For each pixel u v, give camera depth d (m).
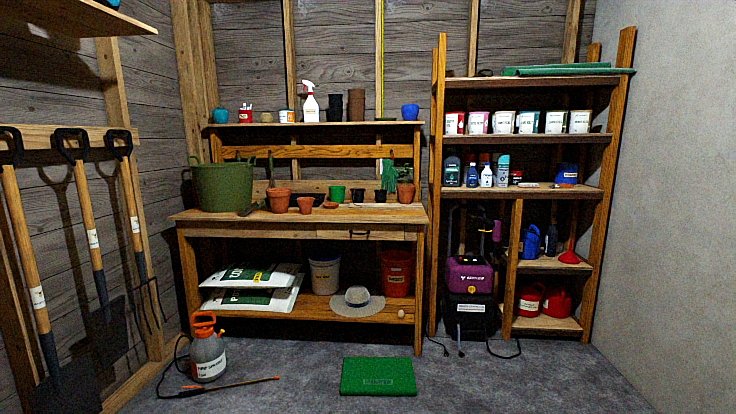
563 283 2.296
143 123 1.840
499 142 1.858
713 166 1.291
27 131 1.159
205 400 1.649
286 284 2.028
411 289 2.335
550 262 2.039
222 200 1.963
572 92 2.072
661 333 1.534
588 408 1.574
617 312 1.838
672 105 1.485
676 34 1.466
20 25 1.226
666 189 1.514
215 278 2.079
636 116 1.707
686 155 1.412
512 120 1.876
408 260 2.178
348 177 2.432
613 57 1.890
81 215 1.477
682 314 1.423
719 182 1.266
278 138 2.419
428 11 2.149
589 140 1.812
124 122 1.602
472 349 2.024
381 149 2.259
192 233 1.931
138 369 1.819
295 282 2.266
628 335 1.750
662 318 1.529
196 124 2.191
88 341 1.516
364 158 2.391
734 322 1.205
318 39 2.248
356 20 2.201
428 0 2.136
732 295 1.213
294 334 2.199
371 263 2.559
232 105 2.399
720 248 1.260
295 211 1.992
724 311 1.242
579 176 2.134
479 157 2.135
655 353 1.568
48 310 1.338
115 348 1.496
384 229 1.813
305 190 2.371
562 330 2.057
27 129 1.159
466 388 1.710
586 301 2.020
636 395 1.649
